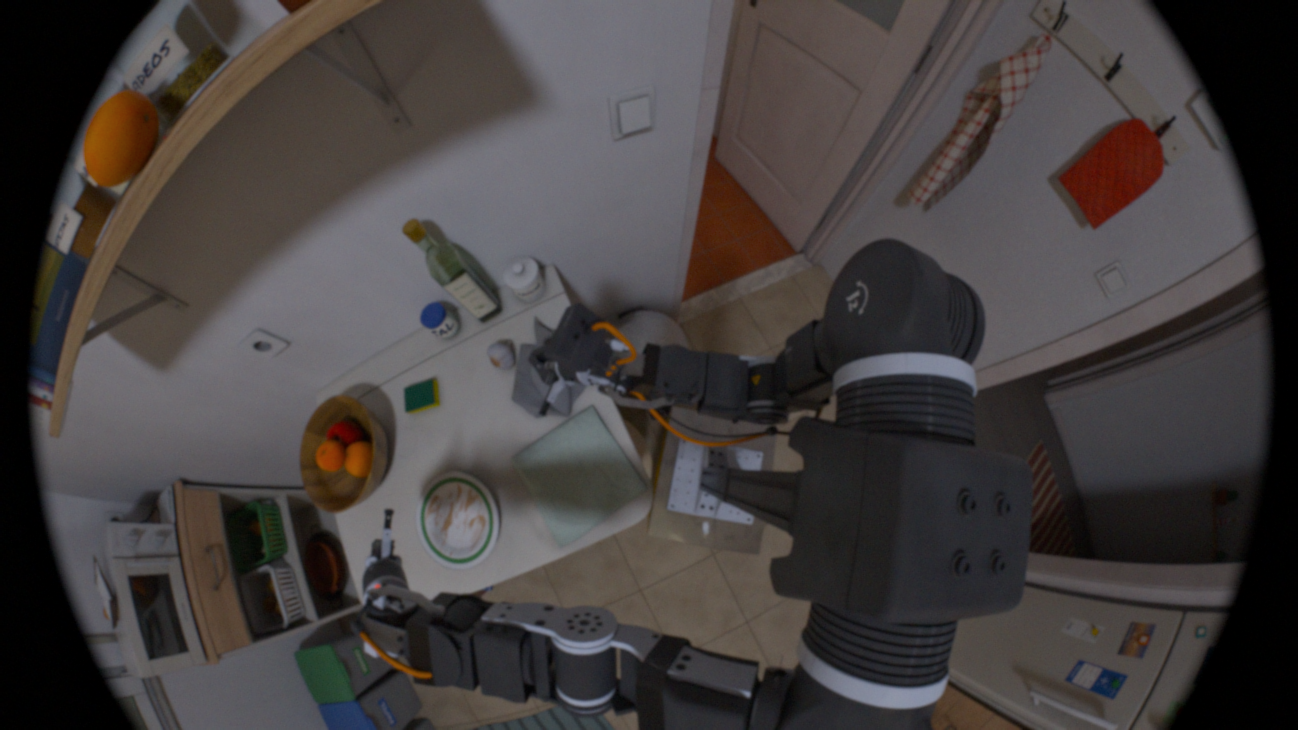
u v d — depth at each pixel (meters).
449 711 0.992
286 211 0.294
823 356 0.265
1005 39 0.363
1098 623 0.400
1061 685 0.359
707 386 0.391
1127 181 0.256
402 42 0.221
